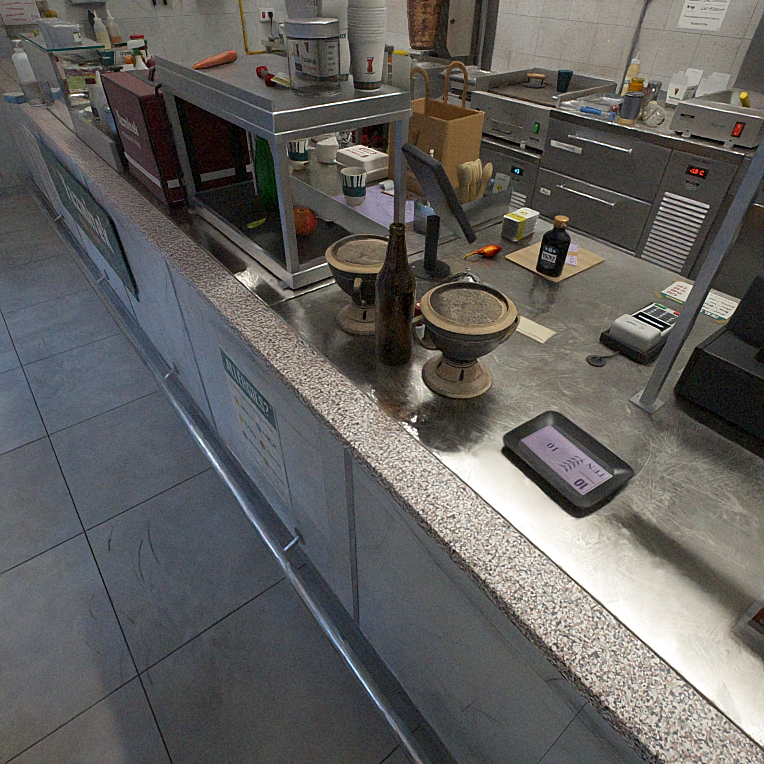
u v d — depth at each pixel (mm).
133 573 1586
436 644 934
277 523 1715
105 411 2139
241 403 1382
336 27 968
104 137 1753
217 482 1860
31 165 3551
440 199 1114
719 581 637
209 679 1358
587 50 2982
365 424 842
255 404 1266
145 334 2361
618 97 2692
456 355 839
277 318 1082
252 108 975
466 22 3379
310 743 1251
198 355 1604
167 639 1436
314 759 1226
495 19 3360
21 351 2450
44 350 2458
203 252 1314
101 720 1284
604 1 2810
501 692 789
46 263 3134
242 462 1735
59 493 1816
